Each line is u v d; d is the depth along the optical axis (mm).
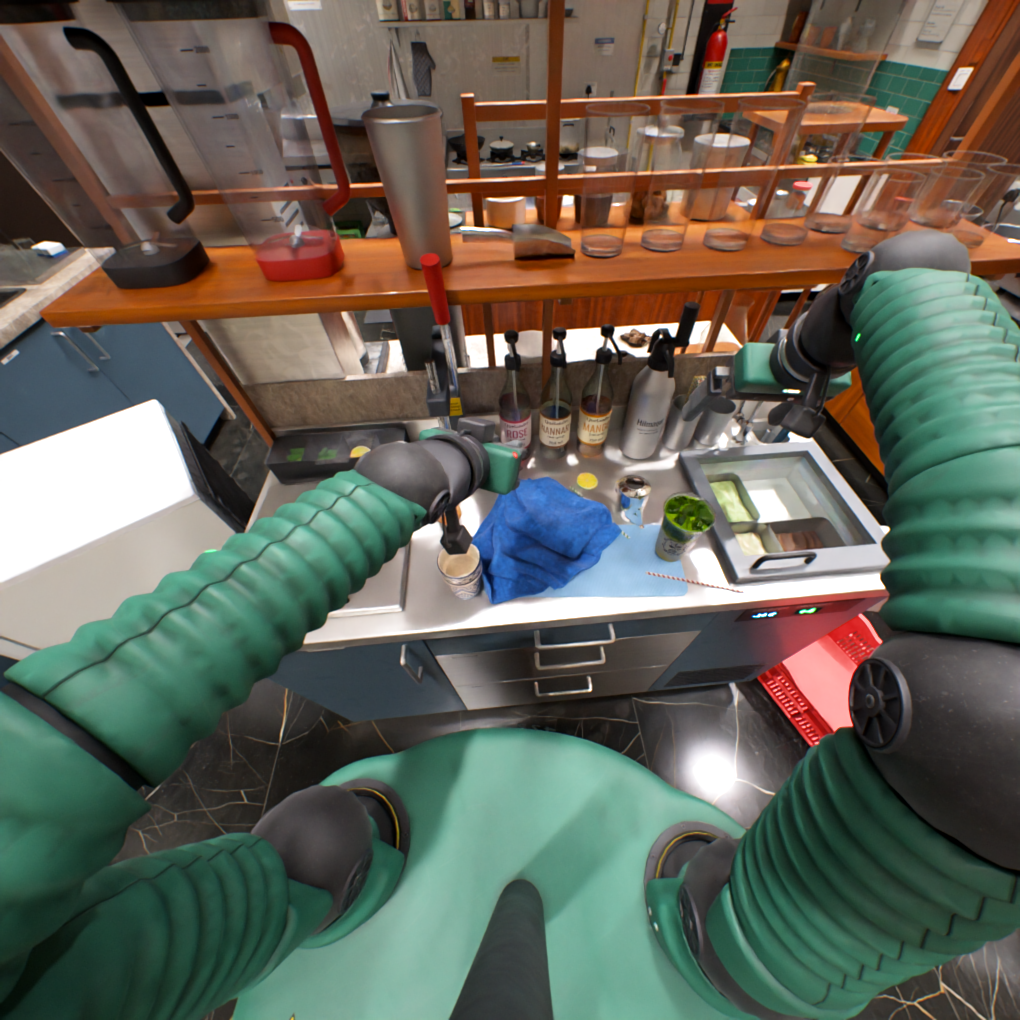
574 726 1468
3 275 1588
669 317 2524
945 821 154
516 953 210
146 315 556
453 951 406
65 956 166
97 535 983
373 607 778
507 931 247
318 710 1512
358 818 376
